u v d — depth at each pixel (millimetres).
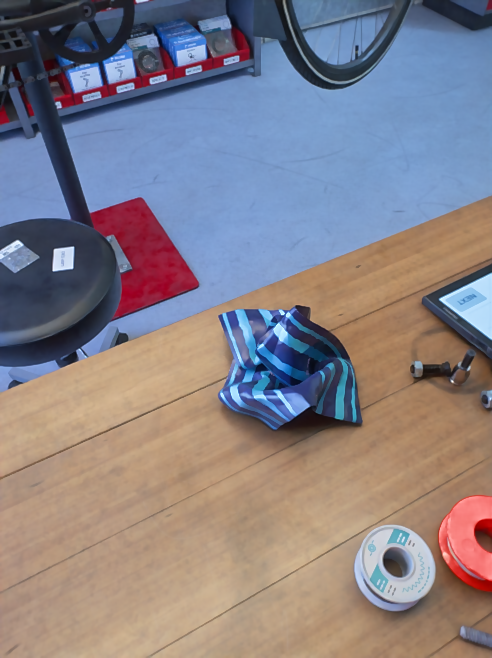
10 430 525
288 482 486
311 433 517
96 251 1090
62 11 903
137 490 484
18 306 995
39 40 2526
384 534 424
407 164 2280
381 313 612
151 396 547
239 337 553
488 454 499
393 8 1364
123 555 448
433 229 702
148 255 1934
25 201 2170
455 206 2095
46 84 1396
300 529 459
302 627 411
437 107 2573
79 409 539
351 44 3031
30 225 1146
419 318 606
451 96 2637
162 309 1783
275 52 2986
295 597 425
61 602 426
